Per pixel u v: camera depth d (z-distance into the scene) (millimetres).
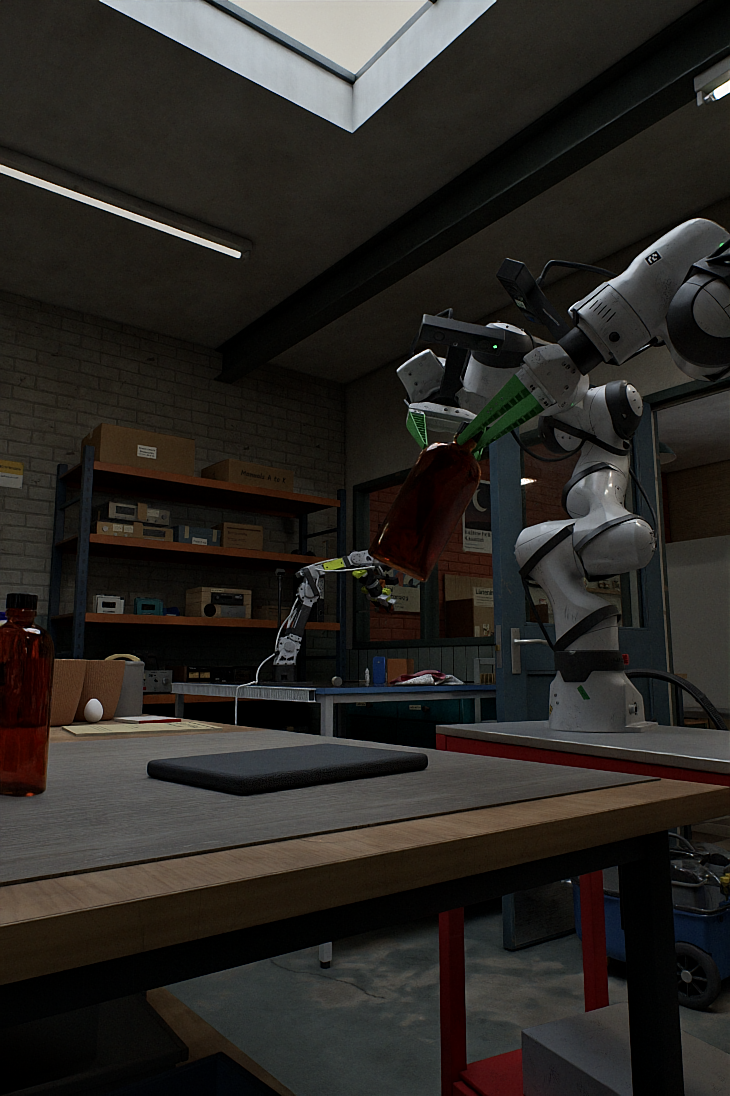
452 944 1393
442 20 2477
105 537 3704
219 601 4095
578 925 2417
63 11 2316
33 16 2334
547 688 2802
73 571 4083
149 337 4524
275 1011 2095
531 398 984
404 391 4850
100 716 1850
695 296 786
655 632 3213
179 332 4540
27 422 4036
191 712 4391
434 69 2542
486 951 2535
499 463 2791
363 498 5176
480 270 3833
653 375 3437
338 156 2975
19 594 836
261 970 2378
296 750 1033
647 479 3324
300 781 844
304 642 4825
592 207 3308
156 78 2580
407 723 3747
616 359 916
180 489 4264
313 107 2743
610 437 1550
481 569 6005
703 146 2920
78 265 3781
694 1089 1122
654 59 2462
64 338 4213
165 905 459
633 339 900
